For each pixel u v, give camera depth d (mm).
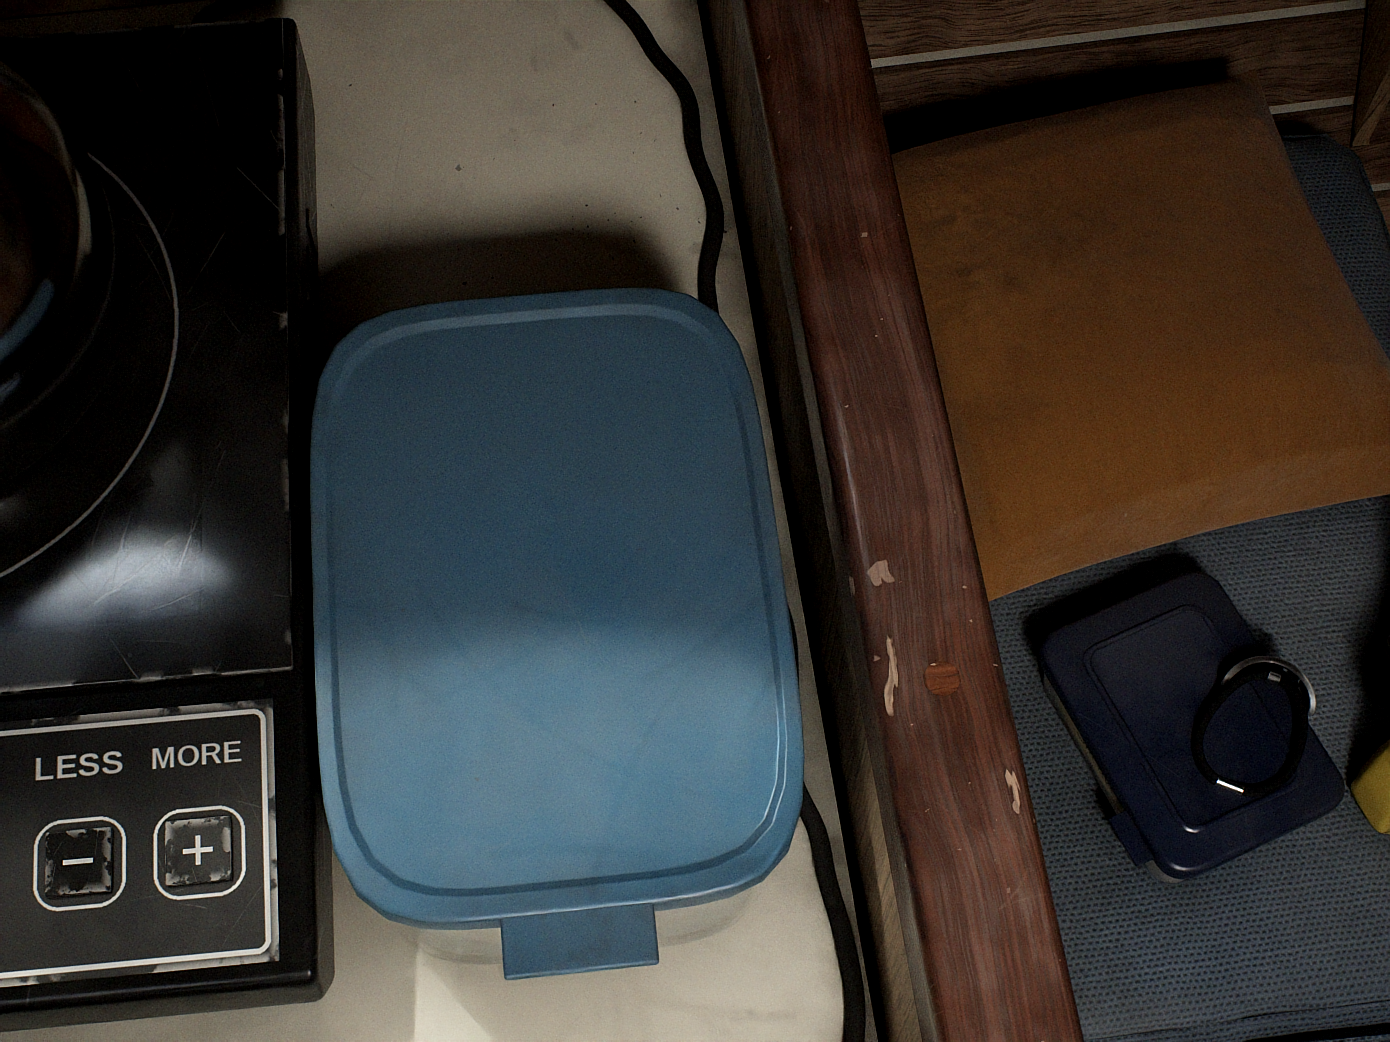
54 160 643
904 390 634
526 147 801
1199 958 1122
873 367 638
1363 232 1332
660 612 623
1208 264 1188
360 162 797
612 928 579
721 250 781
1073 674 1136
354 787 597
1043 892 566
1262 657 1117
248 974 609
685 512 639
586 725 607
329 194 790
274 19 752
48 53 744
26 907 614
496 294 771
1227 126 1246
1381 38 1408
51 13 826
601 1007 653
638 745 604
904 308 648
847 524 617
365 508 638
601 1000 654
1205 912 1132
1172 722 1123
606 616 623
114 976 607
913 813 575
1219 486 1165
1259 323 1172
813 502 681
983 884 565
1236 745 1118
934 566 608
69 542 657
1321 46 1439
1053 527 1152
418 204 789
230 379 685
